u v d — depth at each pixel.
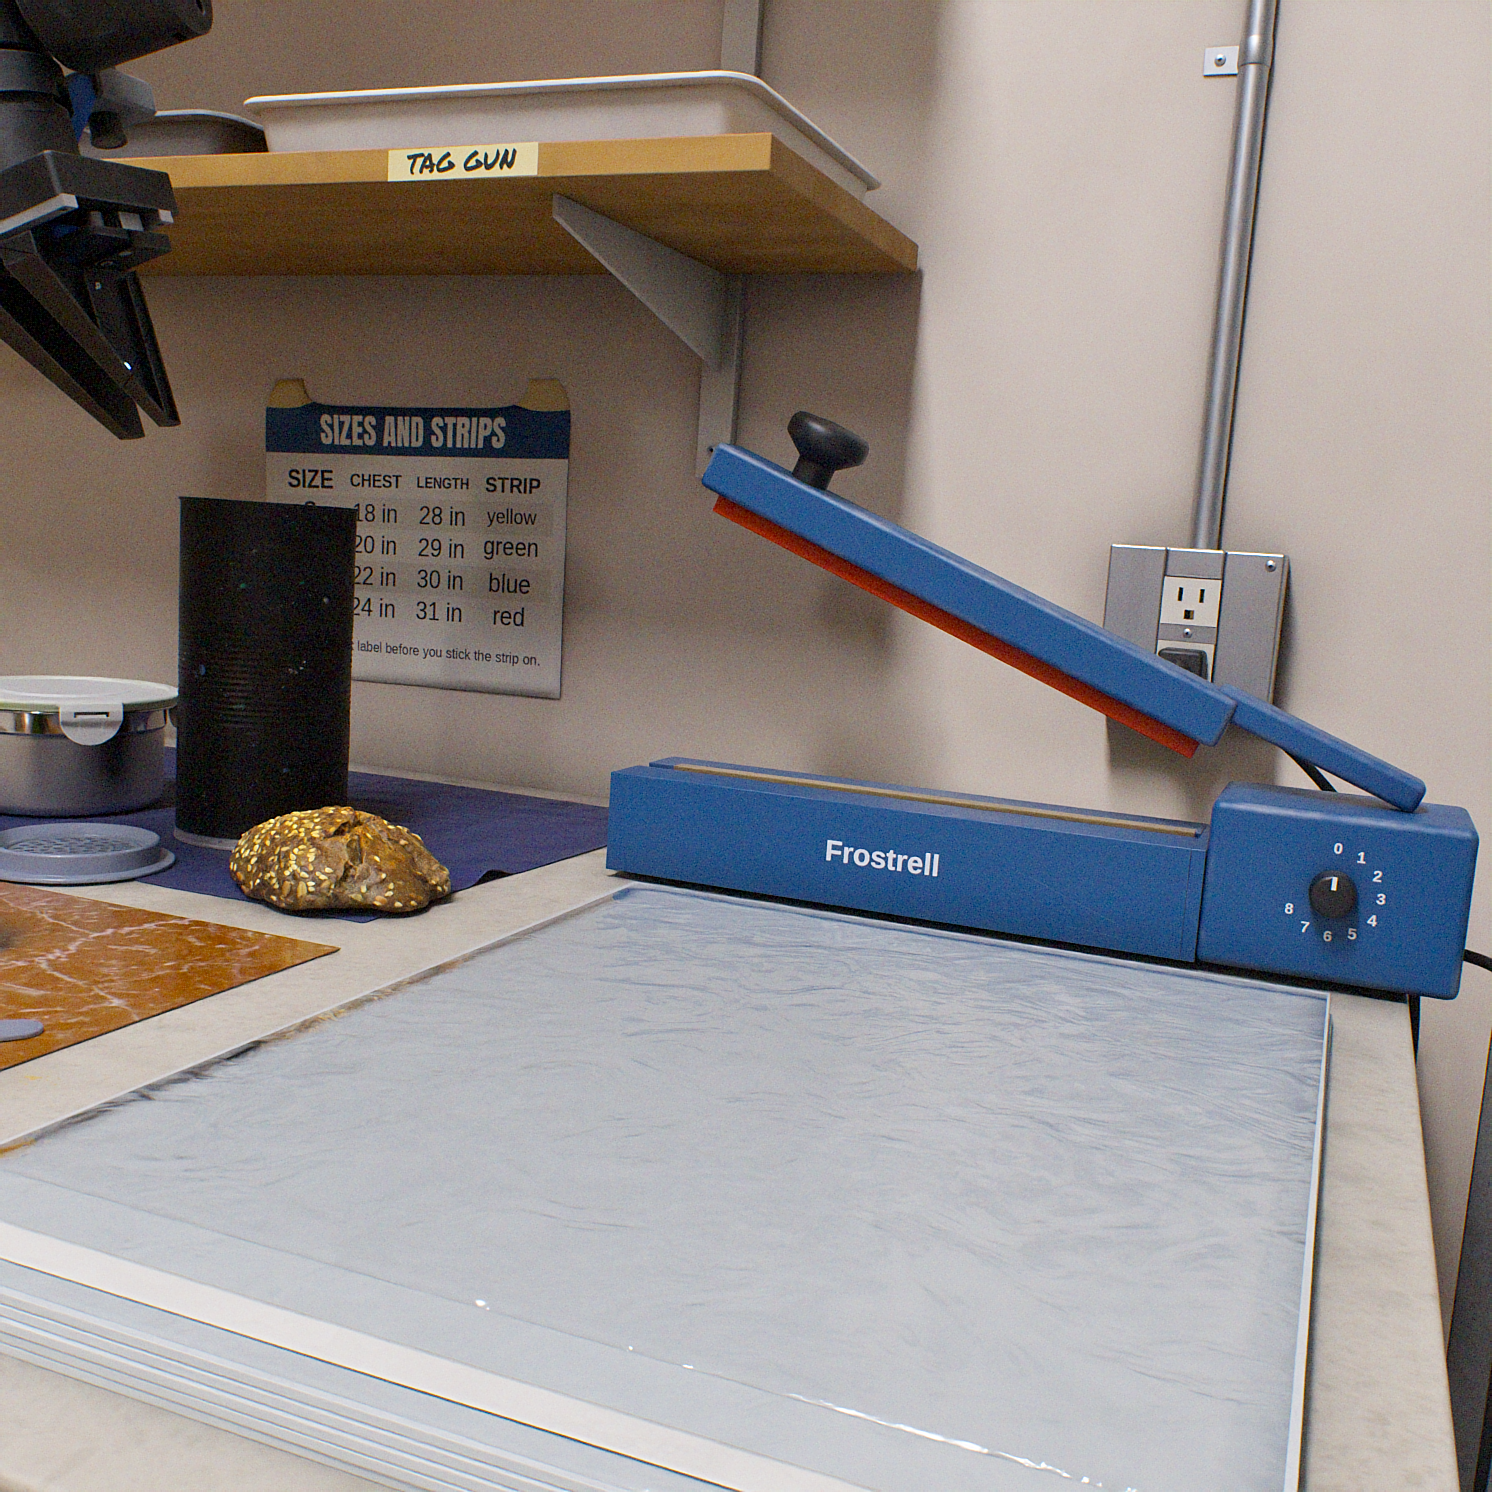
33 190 0.629
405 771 1.194
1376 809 0.743
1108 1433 0.323
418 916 0.760
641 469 1.105
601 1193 0.423
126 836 0.849
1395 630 0.925
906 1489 0.299
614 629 1.127
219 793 0.866
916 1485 0.300
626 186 0.806
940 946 0.716
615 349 1.104
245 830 0.868
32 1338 0.345
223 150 0.914
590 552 1.128
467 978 0.615
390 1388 0.322
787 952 0.687
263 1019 0.590
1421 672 0.922
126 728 0.939
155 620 1.292
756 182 0.778
